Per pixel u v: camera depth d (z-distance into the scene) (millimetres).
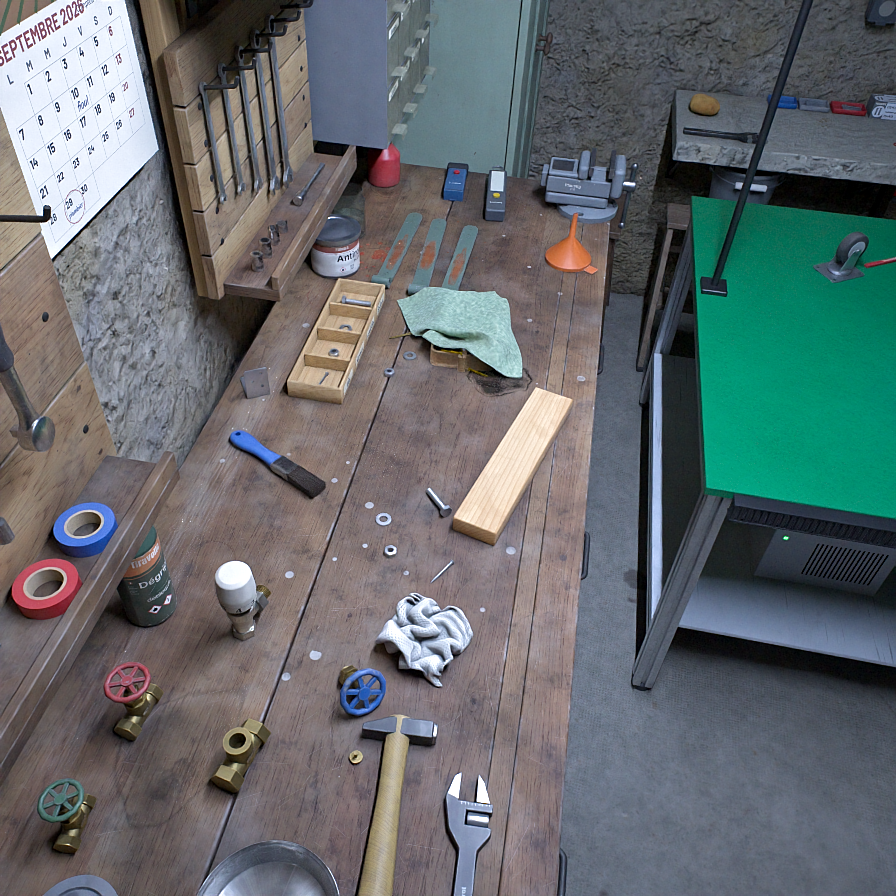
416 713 1043
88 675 1062
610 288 3208
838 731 2009
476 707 1052
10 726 738
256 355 1534
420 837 938
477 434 1409
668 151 2886
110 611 1130
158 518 1249
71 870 900
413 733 1000
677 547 2086
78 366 917
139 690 959
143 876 898
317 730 1022
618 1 2600
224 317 1442
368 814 953
